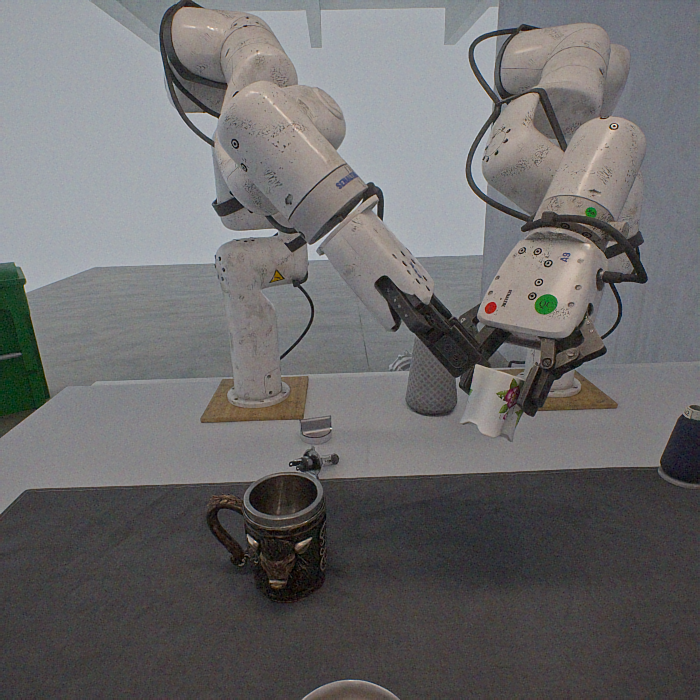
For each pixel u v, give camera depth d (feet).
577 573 1.812
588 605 1.677
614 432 2.789
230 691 1.426
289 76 1.950
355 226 1.361
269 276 2.977
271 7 35.967
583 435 2.766
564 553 1.908
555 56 2.161
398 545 1.973
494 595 1.727
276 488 1.844
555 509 2.159
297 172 1.368
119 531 2.096
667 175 5.665
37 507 2.267
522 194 1.854
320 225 1.400
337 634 1.595
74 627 1.646
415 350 2.985
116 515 2.198
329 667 1.488
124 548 1.997
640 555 1.888
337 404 3.227
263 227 2.950
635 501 2.197
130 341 13.306
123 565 1.908
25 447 2.799
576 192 1.559
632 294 6.412
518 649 1.528
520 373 3.472
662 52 5.677
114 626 1.646
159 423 3.036
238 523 2.125
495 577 1.803
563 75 2.048
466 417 1.555
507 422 1.516
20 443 2.844
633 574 1.800
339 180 1.383
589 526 2.050
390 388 3.450
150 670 1.494
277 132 1.356
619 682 1.421
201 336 13.572
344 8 36.596
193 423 3.025
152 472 2.523
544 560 1.876
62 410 3.248
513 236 10.563
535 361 3.203
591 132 1.620
